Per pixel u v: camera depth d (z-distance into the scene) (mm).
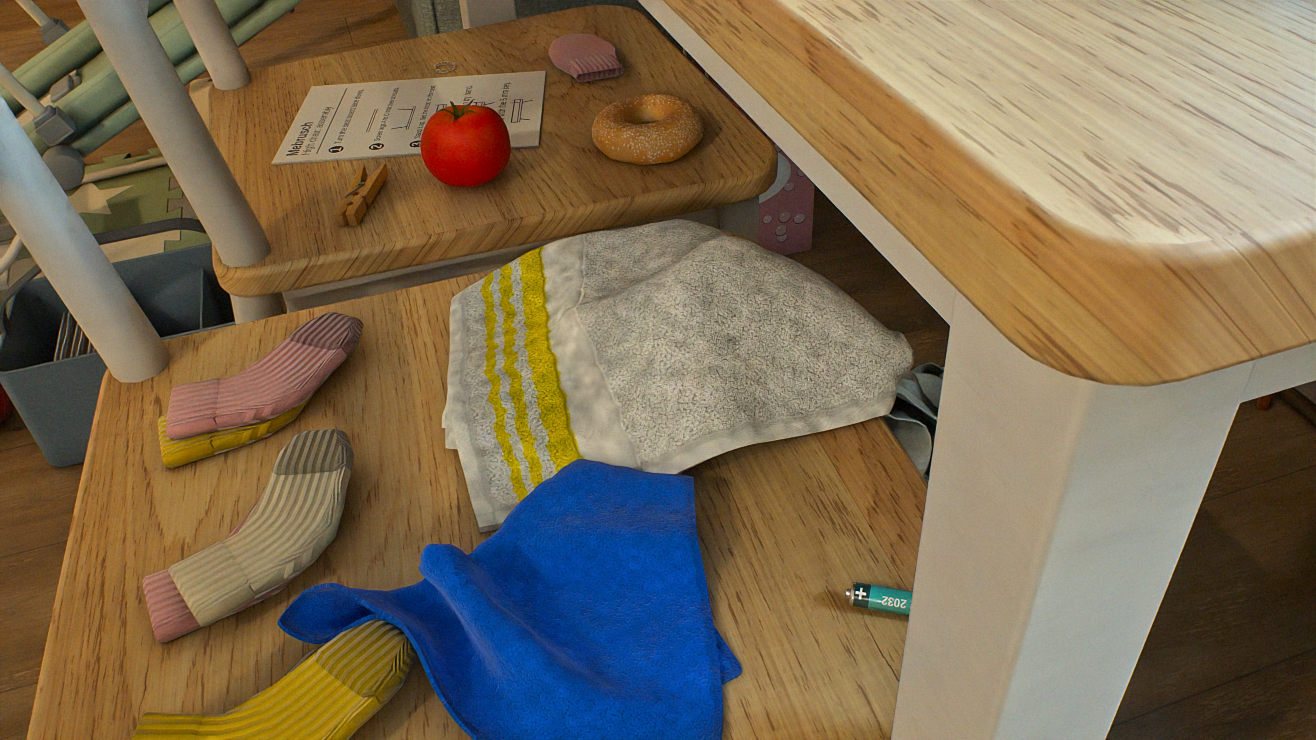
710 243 583
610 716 419
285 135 869
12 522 1173
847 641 451
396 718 431
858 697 430
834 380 555
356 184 771
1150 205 162
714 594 475
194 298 1372
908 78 202
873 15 229
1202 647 974
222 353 635
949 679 326
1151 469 252
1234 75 198
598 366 552
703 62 457
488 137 750
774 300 560
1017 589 273
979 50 212
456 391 565
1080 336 164
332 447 528
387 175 796
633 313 556
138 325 605
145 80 621
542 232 752
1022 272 168
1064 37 215
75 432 1215
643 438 525
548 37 1011
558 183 781
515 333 610
